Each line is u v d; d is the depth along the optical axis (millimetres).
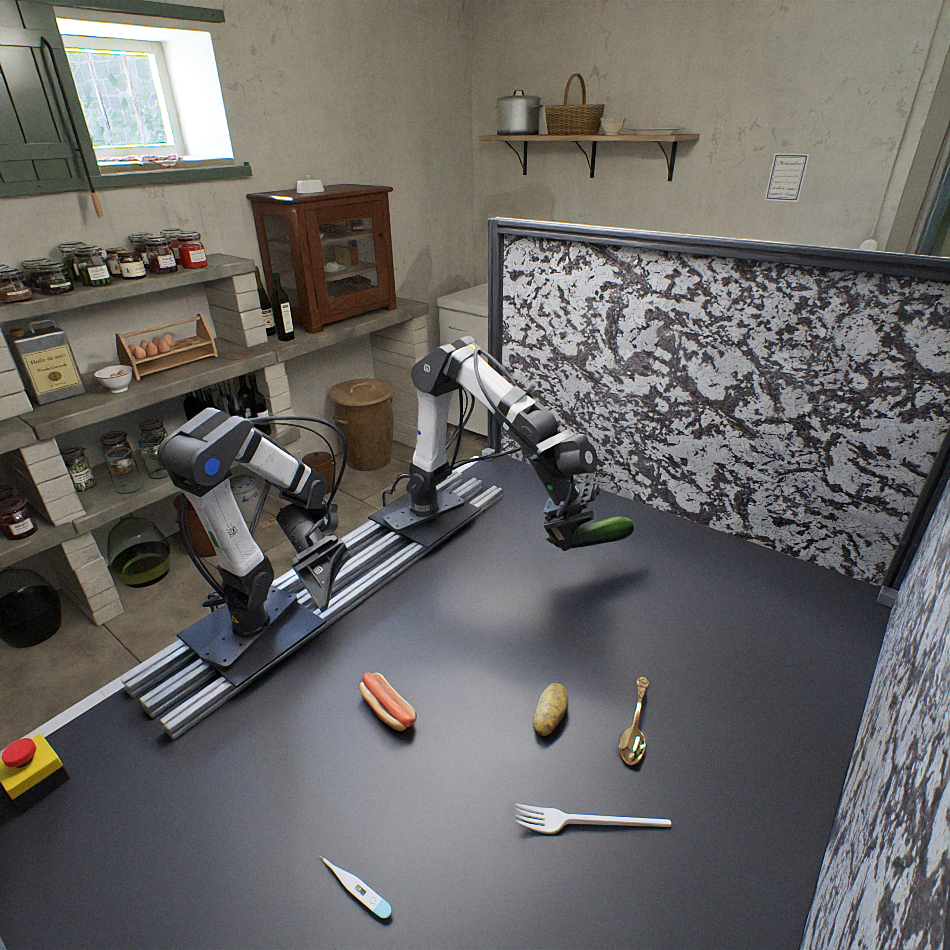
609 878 790
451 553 1390
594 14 3077
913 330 1055
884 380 1112
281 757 949
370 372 3750
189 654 1120
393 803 882
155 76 2736
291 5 2684
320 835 844
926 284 1018
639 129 2919
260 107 2718
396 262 3634
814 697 1030
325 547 1118
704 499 1441
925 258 987
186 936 741
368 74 3090
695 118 2976
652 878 789
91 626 2489
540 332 1539
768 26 2655
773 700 1026
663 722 992
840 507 1253
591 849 822
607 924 745
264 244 2868
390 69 3182
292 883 791
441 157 3651
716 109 2904
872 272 1034
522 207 3776
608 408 1505
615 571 1325
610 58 3112
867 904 472
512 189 3770
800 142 2748
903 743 575
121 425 2680
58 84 2113
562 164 3500
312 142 2967
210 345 2620
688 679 1068
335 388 3466
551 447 1112
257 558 1065
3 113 2025
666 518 1497
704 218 3133
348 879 785
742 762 929
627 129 2986
